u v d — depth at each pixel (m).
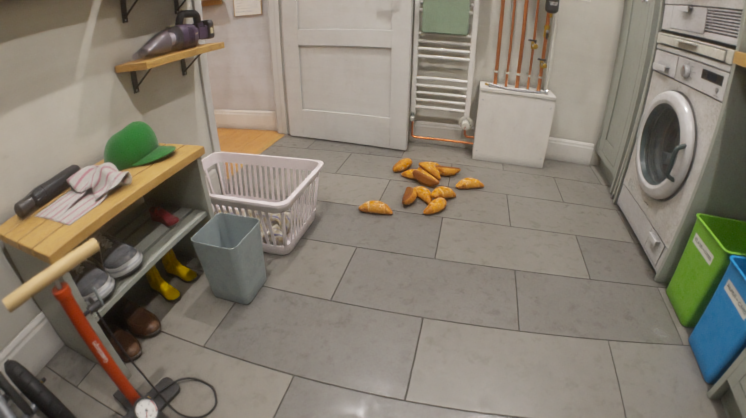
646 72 1.477
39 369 0.792
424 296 1.194
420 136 2.368
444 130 2.310
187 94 1.414
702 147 0.992
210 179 1.653
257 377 0.905
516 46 1.955
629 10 1.589
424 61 2.131
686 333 0.986
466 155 2.226
